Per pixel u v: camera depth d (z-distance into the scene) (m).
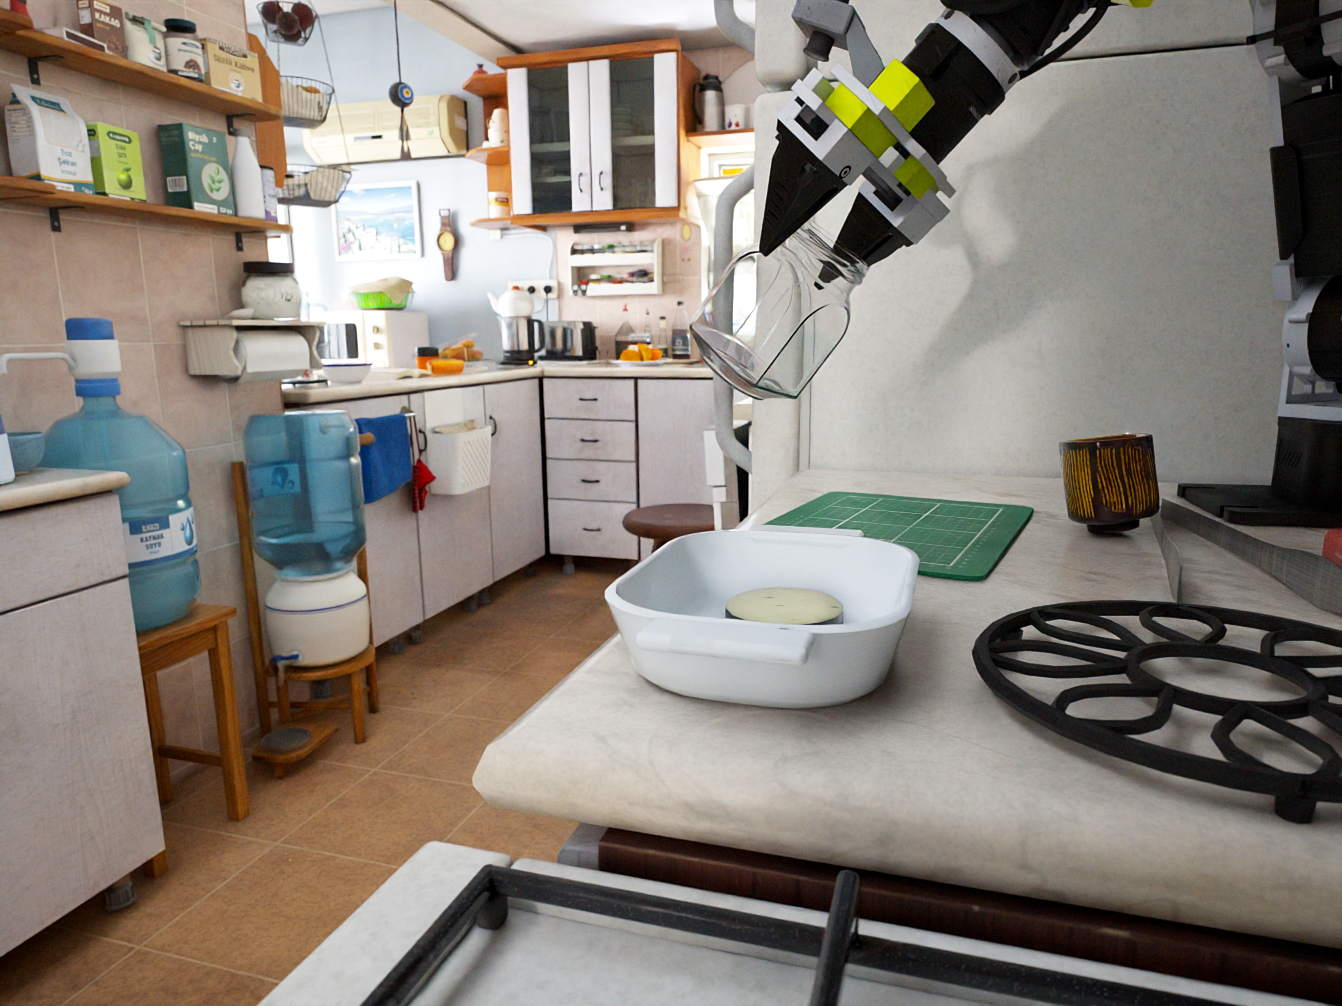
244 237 2.227
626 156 4.009
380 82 4.312
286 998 0.261
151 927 1.605
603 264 4.075
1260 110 0.807
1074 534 0.652
